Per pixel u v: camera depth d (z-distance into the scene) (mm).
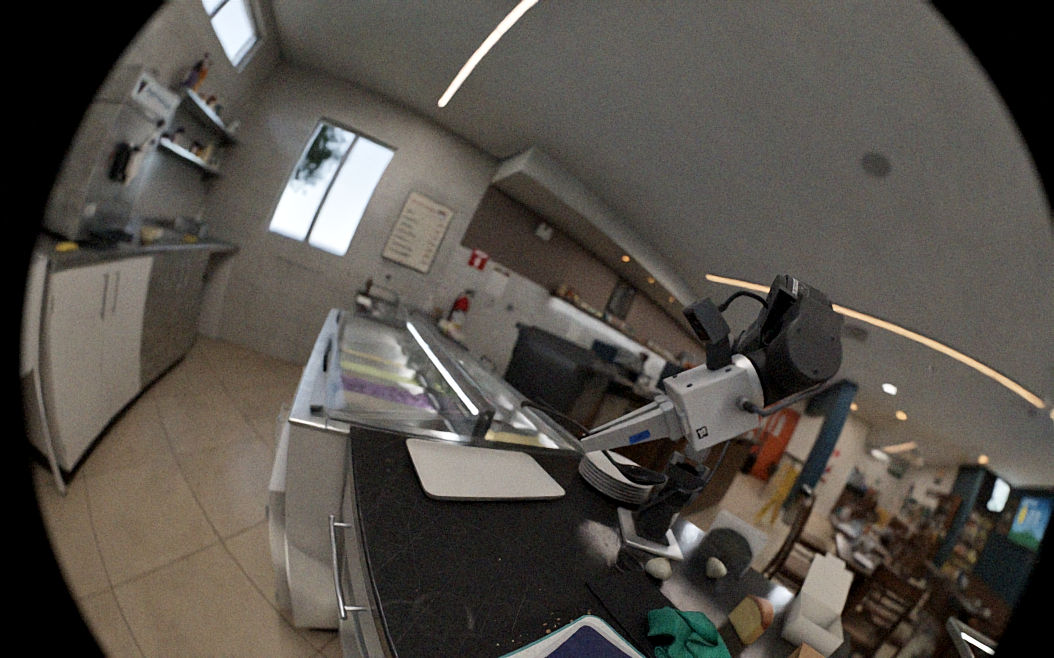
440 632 224
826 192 1198
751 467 6808
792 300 255
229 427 1179
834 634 264
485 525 434
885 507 6238
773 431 7013
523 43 1164
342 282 2475
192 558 462
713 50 789
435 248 2871
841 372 3740
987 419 1010
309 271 2252
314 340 2475
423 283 2940
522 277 3548
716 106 1139
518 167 2449
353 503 361
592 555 459
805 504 1572
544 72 1394
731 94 1000
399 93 1919
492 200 3020
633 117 1558
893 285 1363
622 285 4473
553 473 730
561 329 4121
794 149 1086
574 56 1184
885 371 2567
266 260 1963
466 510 450
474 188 2866
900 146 525
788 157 1171
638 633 301
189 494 657
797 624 302
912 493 4656
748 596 354
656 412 288
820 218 1439
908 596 514
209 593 418
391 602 231
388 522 342
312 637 577
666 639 297
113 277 326
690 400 252
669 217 2687
